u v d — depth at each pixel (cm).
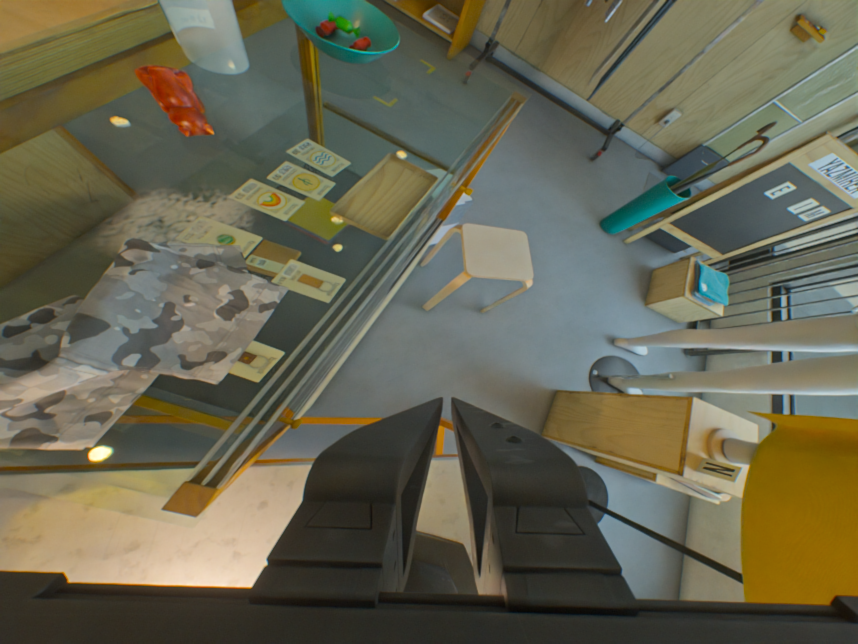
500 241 106.0
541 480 6.0
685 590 134.6
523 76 197.5
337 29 42.4
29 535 32.0
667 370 176.5
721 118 205.3
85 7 33.0
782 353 161.2
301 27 36.6
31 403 20.7
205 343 26.1
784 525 55.5
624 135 234.8
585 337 163.5
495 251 103.9
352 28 40.1
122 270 23.7
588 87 213.3
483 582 6.8
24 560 31.4
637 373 167.2
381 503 5.9
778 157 132.7
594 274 181.0
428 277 142.7
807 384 90.7
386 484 6.0
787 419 64.4
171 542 35.3
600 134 230.9
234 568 36.4
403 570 7.5
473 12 180.5
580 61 200.9
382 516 5.6
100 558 33.1
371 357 122.5
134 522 34.8
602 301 176.2
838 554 48.9
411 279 139.4
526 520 5.6
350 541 5.1
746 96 190.4
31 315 22.1
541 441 7.6
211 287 26.7
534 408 140.0
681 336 133.5
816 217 148.5
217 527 37.0
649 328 182.4
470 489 9.1
